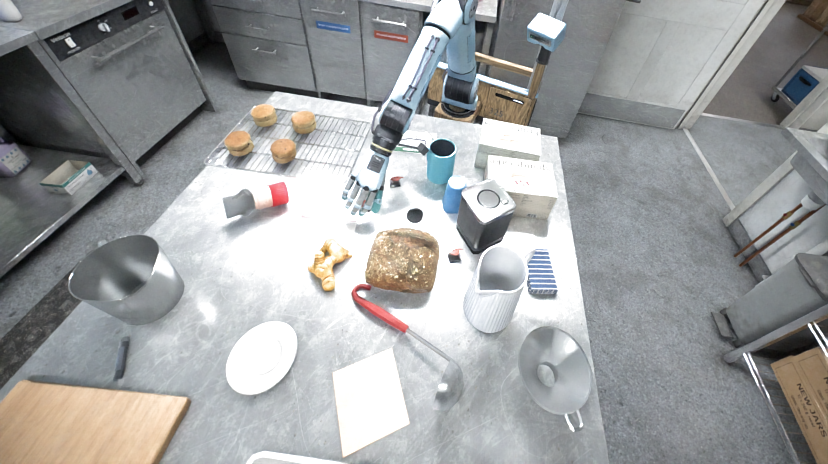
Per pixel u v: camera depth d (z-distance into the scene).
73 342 0.631
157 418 0.555
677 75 2.616
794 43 4.975
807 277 1.344
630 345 1.602
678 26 2.376
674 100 2.760
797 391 1.340
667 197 2.345
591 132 2.779
